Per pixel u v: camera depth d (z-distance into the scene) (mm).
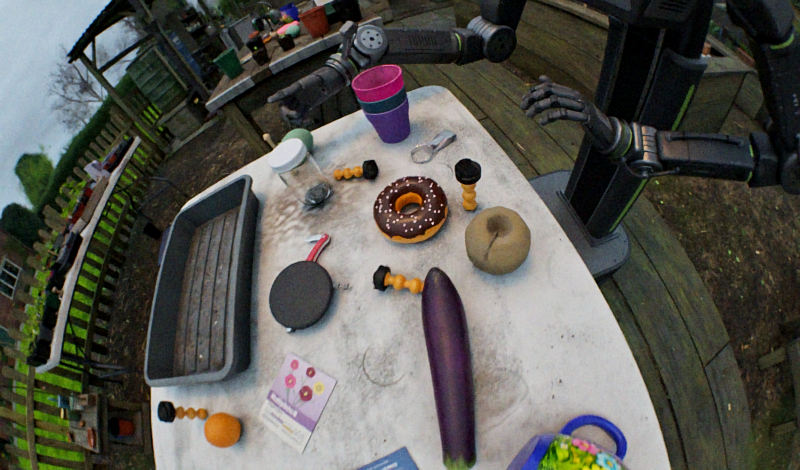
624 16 200
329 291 334
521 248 259
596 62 999
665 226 896
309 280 346
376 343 310
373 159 466
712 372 553
